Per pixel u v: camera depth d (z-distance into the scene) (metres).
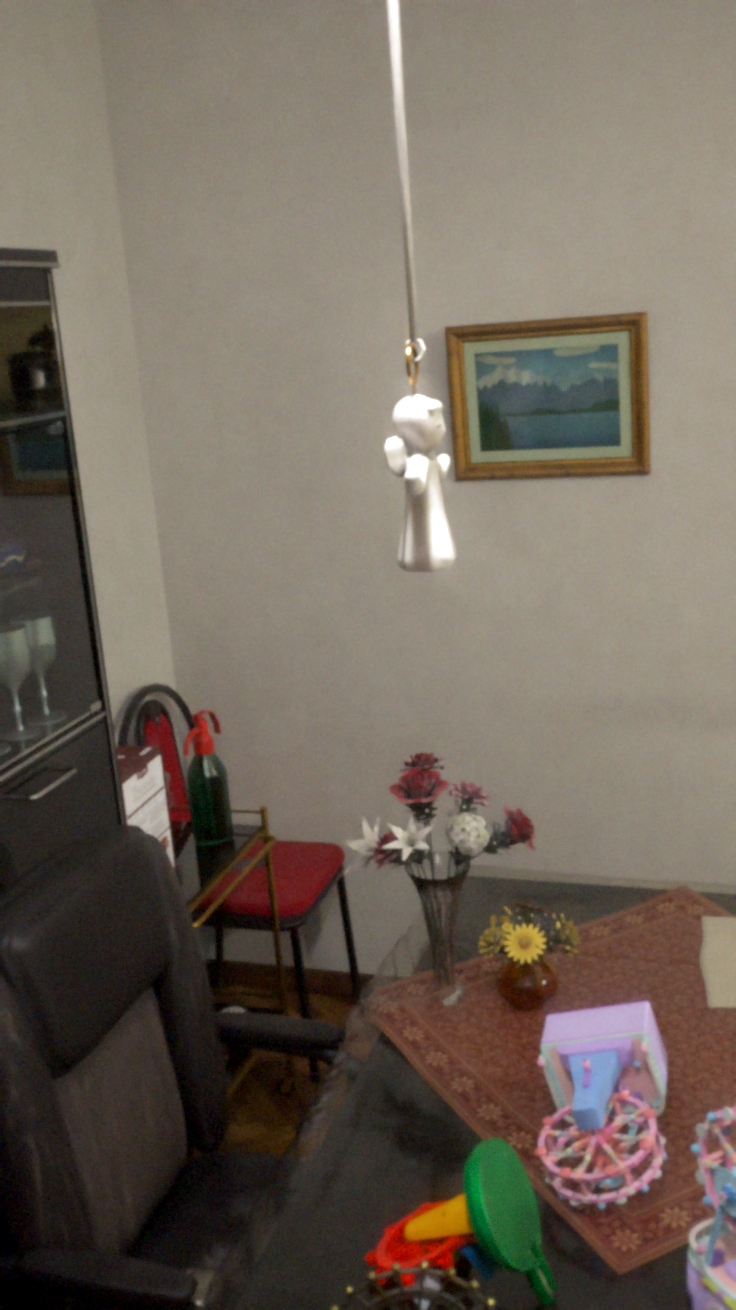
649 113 2.681
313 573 3.215
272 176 2.969
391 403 3.029
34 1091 1.632
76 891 1.762
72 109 2.901
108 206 3.061
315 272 3.000
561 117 2.737
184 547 3.309
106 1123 1.829
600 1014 1.687
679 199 2.709
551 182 2.780
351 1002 3.493
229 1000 3.553
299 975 3.067
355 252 2.957
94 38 2.989
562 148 2.754
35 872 1.837
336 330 3.022
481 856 3.286
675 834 3.104
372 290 2.969
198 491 3.252
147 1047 1.950
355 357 3.026
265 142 2.952
